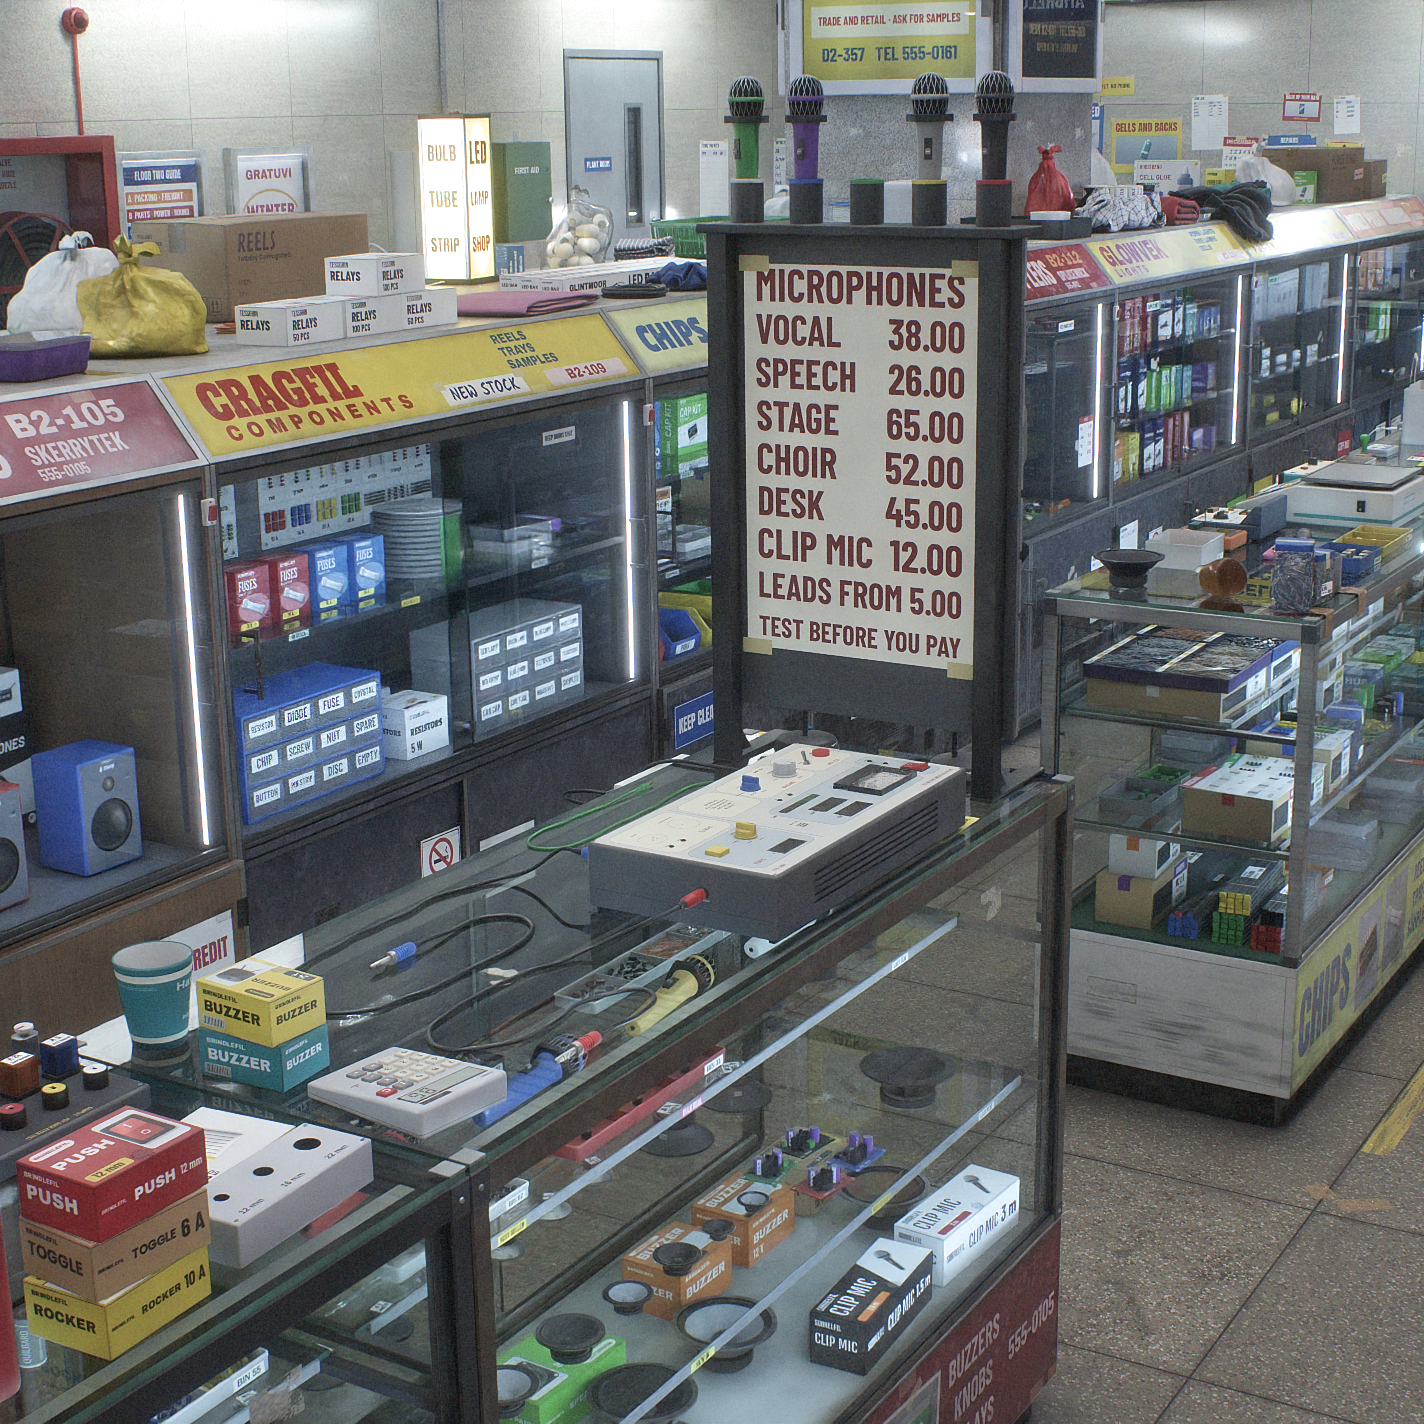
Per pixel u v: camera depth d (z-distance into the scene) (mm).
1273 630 3876
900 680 2915
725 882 2396
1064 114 7797
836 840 2475
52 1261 1611
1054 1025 3033
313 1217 1798
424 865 4298
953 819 2723
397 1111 1953
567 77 11123
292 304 4102
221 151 9176
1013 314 2719
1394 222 9554
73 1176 1585
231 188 9202
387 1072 2028
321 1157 1825
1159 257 7275
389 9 9944
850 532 2903
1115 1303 3513
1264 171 8993
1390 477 4660
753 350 2916
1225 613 3916
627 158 11667
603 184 11517
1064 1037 3050
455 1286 1901
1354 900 4302
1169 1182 3907
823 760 2777
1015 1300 3016
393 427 4026
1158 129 12672
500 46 10649
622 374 4650
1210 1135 4082
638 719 4854
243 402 3787
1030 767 2993
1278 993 4023
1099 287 6755
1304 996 4059
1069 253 6751
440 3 10157
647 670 4863
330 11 9622
